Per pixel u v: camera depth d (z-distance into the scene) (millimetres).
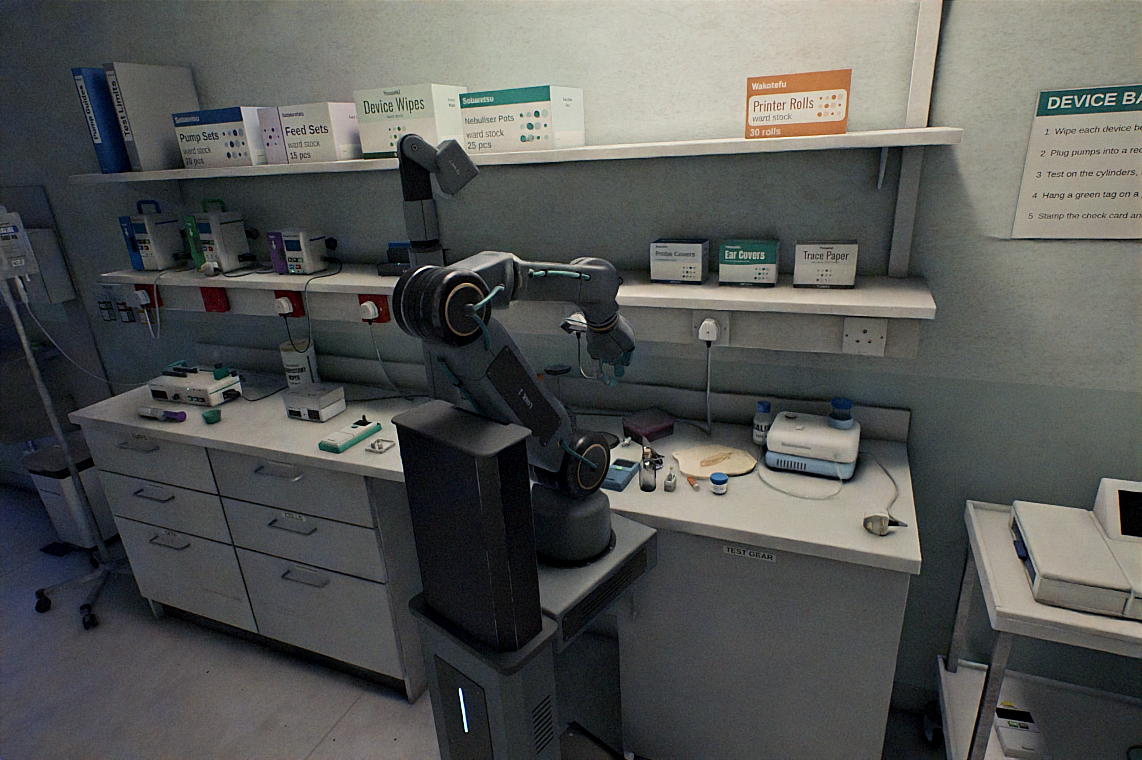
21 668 2357
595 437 1088
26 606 2690
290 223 2239
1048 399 1531
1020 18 1311
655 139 1670
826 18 1437
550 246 1890
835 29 1438
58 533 3058
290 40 1985
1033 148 1371
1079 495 1577
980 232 1466
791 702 1490
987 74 1363
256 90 2099
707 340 1489
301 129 1796
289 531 1938
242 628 2307
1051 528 1367
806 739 1510
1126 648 1171
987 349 1544
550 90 1495
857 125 1486
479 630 972
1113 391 1474
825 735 1485
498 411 944
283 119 1808
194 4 2075
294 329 2411
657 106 1640
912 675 1923
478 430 898
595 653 2265
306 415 2028
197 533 2204
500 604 924
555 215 1850
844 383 1701
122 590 2754
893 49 1410
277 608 2175
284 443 1893
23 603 2710
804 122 1332
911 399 1650
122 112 1981
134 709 2150
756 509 1426
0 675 2330
